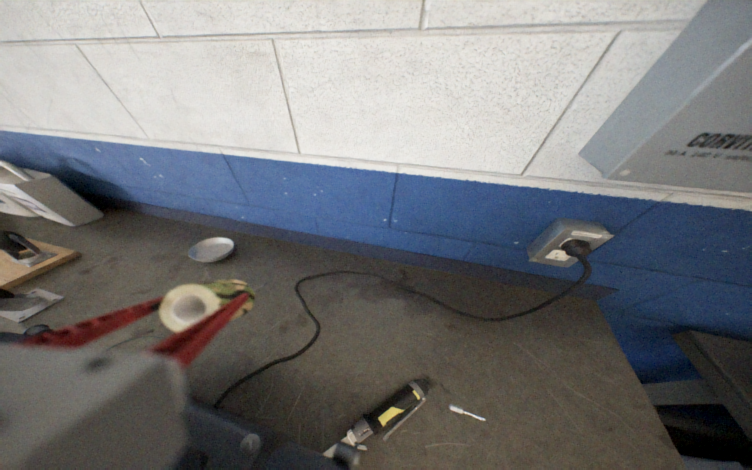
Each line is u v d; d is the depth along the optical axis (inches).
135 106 18.78
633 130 9.29
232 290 7.85
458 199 17.29
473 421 14.25
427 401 15.10
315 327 19.38
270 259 26.26
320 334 18.87
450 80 11.72
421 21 10.32
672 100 8.01
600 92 10.54
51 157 29.18
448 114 12.97
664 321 21.76
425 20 10.26
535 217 16.69
